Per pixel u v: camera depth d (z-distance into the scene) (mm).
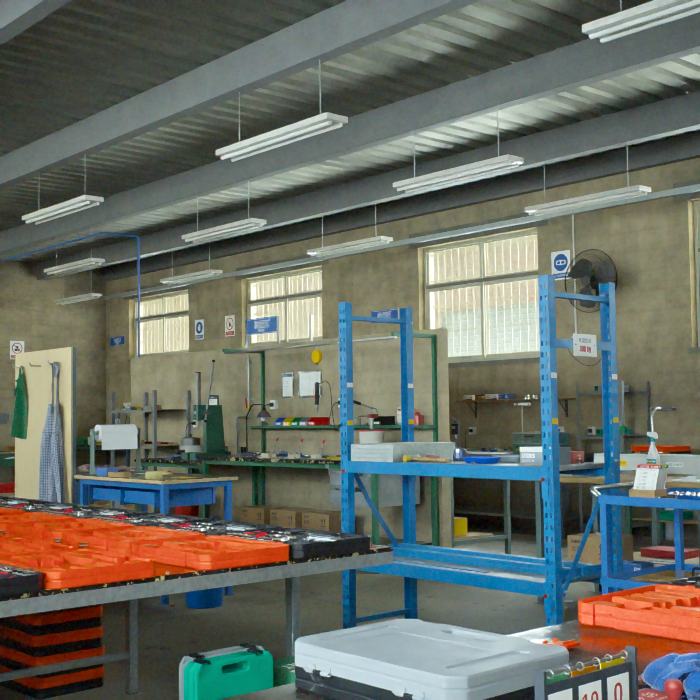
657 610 2182
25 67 7968
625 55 7272
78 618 4749
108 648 5632
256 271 15214
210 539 3602
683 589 2438
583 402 11035
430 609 6638
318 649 1707
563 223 11290
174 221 14209
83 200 9252
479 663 1592
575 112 9338
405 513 5999
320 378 9811
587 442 10983
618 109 9344
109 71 8069
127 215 12274
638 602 2275
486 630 5966
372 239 11591
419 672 1540
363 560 3548
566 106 9205
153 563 3015
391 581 7788
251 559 3231
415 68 8097
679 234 10261
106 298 18420
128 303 17978
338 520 9110
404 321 6022
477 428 12105
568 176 11136
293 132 7144
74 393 8017
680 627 2078
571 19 7194
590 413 10966
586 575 4853
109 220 12565
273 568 3302
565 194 11282
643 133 9126
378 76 8323
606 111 9320
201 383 11273
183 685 3224
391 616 5838
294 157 9946
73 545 3740
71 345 18081
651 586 2462
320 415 9809
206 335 16216
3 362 17277
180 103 8163
